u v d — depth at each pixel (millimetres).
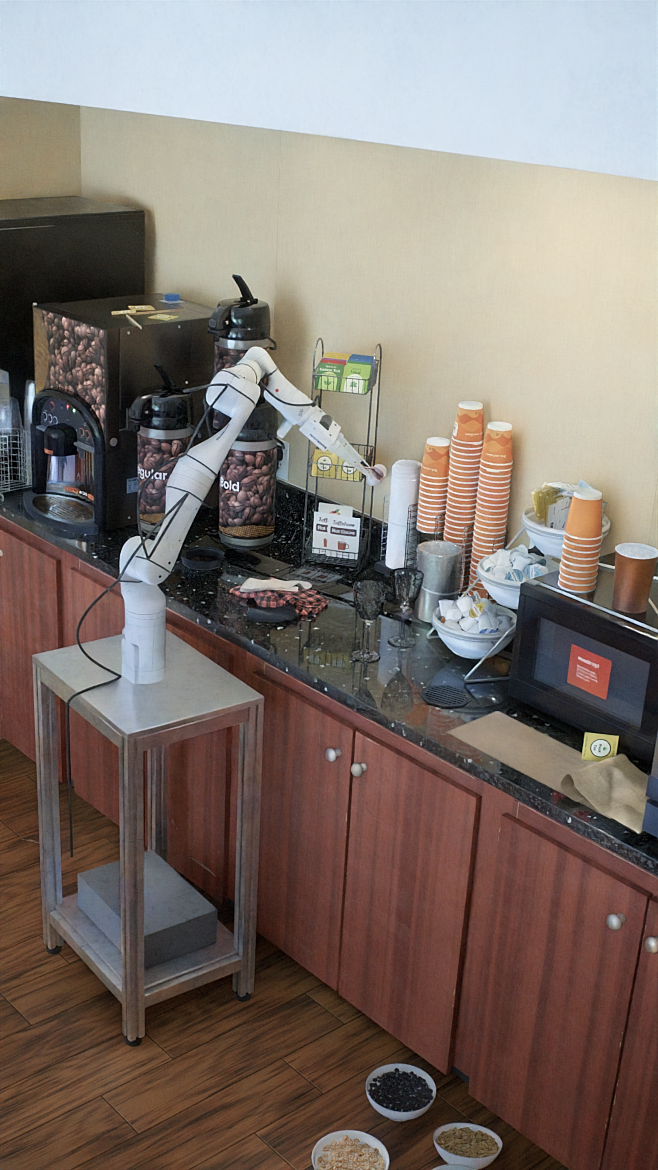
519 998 2882
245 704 3138
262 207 3975
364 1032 3381
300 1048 3320
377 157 3586
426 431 3669
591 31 1706
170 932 3339
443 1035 3102
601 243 3114
